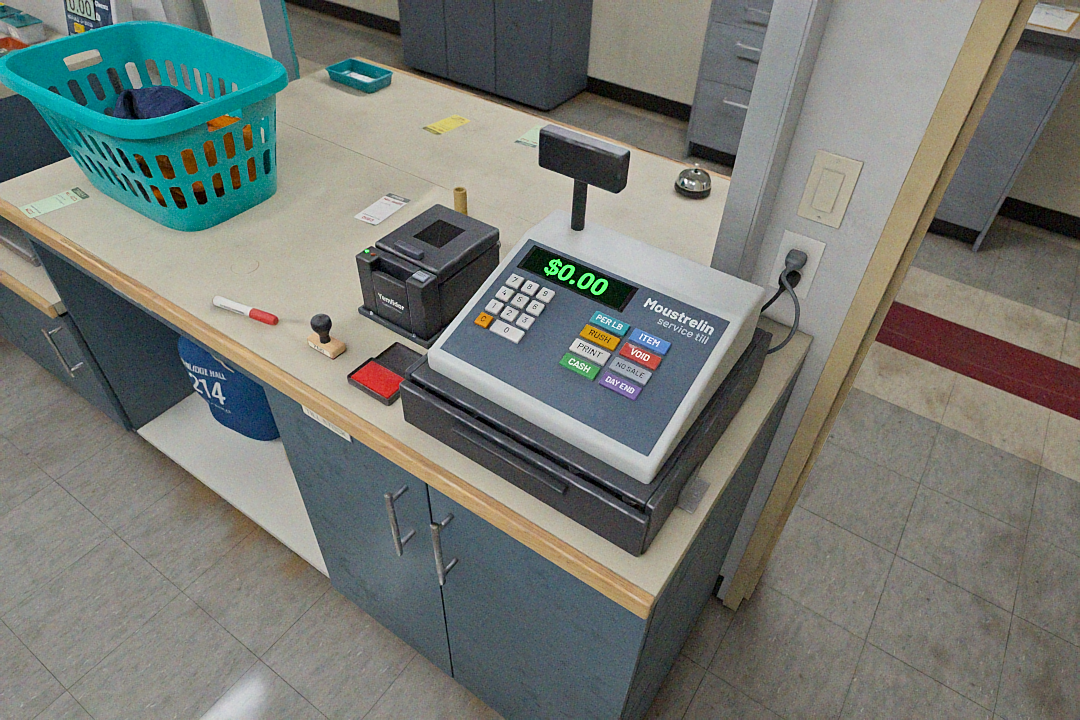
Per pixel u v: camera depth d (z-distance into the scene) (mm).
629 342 926
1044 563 1955
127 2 1709
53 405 2261
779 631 1782
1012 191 3269
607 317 947
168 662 1673
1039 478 2178
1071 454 2255
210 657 1685
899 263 1106
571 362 917
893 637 1781
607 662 1039
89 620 1742
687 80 3874
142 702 1605
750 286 975
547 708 1302
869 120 977
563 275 1001
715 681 1684
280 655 1694
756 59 3184
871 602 1850
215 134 1295
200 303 1234
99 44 1495
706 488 971
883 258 1064
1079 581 1917
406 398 984
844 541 1985
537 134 1771
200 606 1779
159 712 1590
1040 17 2639
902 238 1030
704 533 1031
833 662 1728
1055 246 3170
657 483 848
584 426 870
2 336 2493
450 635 1388
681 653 1732
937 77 901
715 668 1707
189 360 1854
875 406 2384
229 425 2008
